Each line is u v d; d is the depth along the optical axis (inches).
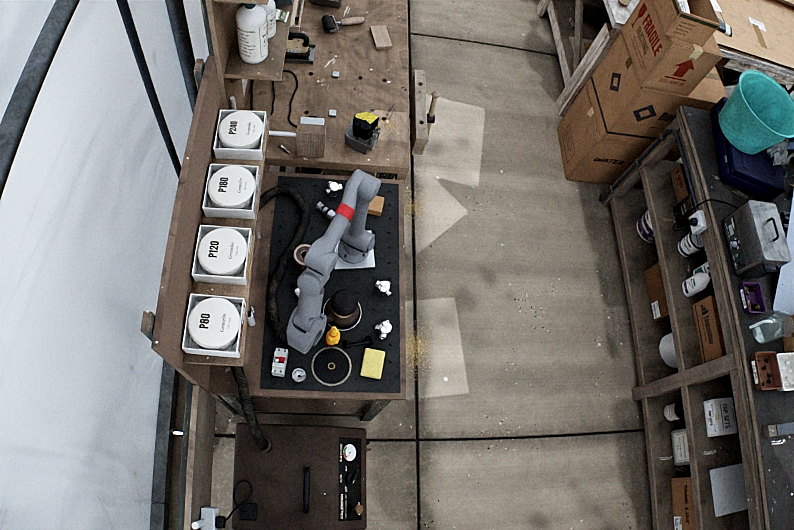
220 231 52.73
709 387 92.02
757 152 86.47
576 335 111.94
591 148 114.85
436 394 101.68
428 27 139.18
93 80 54.23
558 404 105.28
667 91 96.54
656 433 101.17
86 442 56.97
